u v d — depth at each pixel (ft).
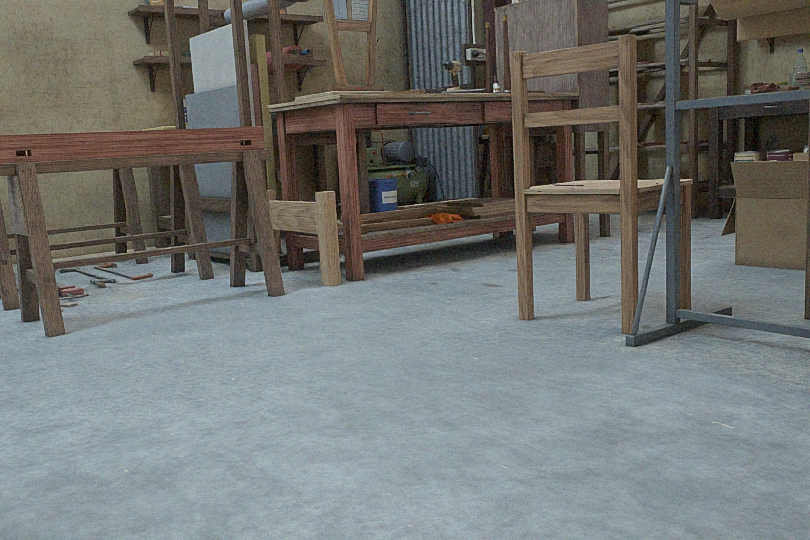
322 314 9.556
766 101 6.687
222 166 14.024
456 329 8.402
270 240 10.983
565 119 7.959
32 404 6.602
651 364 6.742
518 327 8.335
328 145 20.512
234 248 11.647
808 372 6.287
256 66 13.314
